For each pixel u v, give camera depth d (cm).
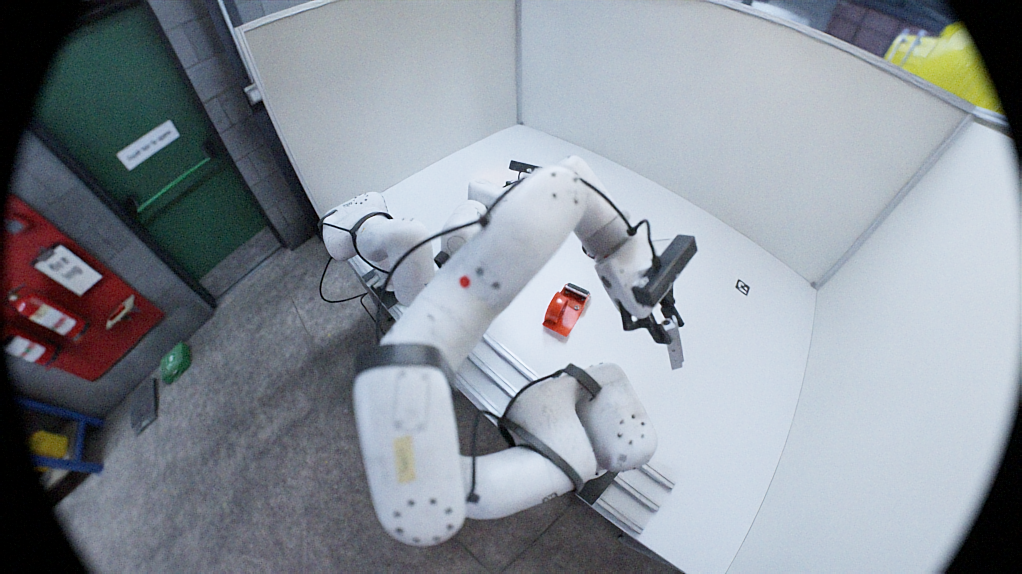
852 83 46.5
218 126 117.0
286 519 98.7
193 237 144.4
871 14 360.2
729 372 74.4
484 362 77.6
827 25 470.6
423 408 22.4
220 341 158.4
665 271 34.6
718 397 70.3
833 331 65.6
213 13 74.4
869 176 56.0
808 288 91.6
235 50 94.4
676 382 74.1
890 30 346.5
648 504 54.2
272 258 206.5
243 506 97.6
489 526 107.5
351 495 111.8
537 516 110.2
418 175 133.6
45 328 64.9
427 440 22.1
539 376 75.1
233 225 168.2
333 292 184.9
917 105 35.2
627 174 132.5
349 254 61.7
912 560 13.2
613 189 124.8
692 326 84.4
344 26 70.4
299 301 180.4
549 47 118.4
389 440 21.0
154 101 84.8
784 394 67.9
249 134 136.2
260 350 156.5
